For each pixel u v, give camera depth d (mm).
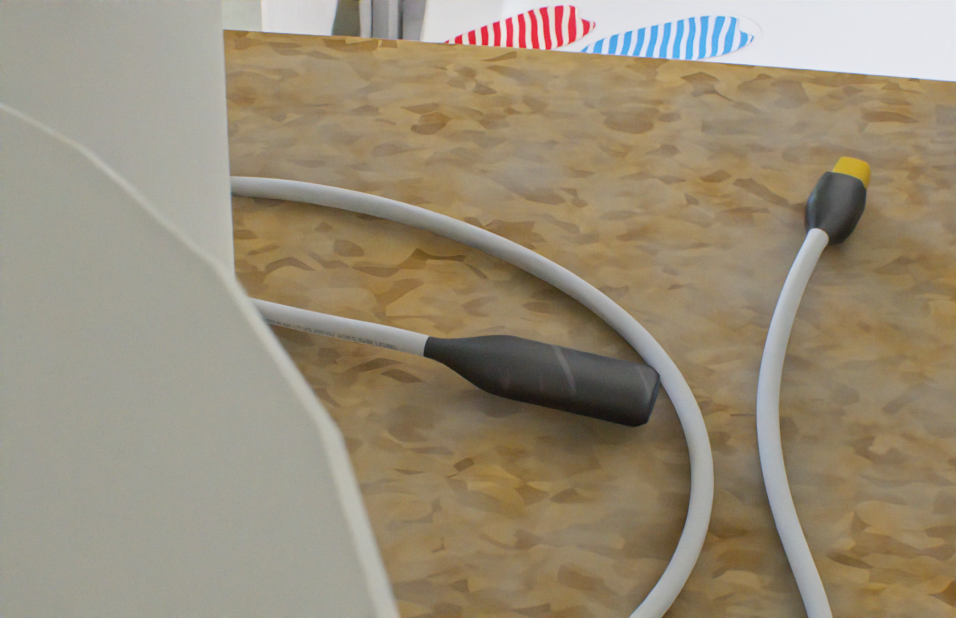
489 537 410
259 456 103
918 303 461
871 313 458
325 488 102
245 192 474
